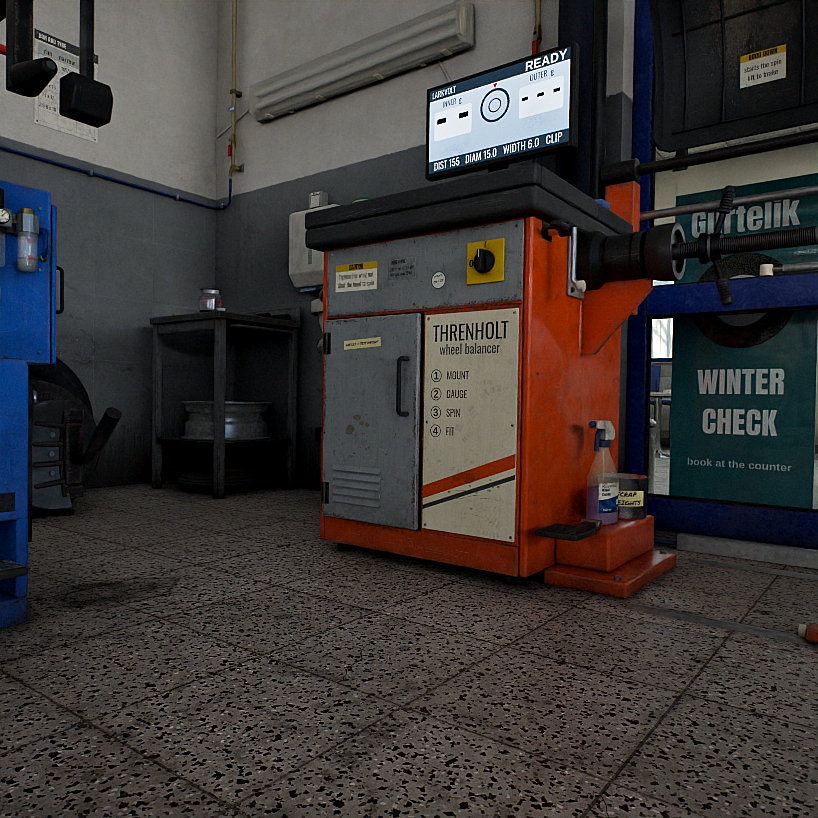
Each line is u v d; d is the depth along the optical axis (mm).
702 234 1546
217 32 3606
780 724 914
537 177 1464
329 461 1878
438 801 727
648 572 1605
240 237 3501
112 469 3193
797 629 1303
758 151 1770
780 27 1771
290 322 3138
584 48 2228
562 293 1652
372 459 1783
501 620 1330
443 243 1661
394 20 2876
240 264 3503
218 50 3602
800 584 1632
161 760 800
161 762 796
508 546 1558
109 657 1112
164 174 3375
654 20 1878
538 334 1552
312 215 1872
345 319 1839
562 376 1663
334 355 1864
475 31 2632
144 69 3275
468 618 1339
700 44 1887
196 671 1061
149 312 3327
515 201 1489
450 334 1647
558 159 2277
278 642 1192
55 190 2952
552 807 719
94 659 1102
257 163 3417
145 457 3329
